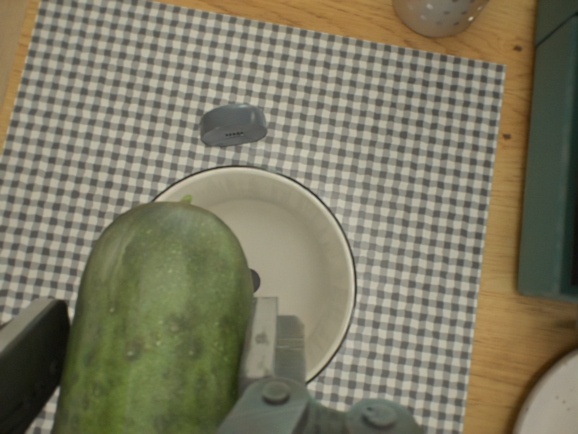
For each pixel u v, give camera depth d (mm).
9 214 487
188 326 120
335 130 507
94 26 512
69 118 500
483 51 523
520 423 453
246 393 91
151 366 114
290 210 373
